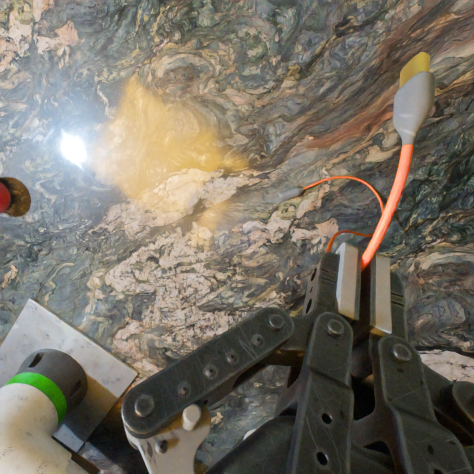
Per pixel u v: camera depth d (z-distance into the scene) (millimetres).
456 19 470
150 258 643
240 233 596
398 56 486
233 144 555
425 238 544
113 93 568
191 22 518
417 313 580
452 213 528
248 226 590
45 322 718
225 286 631
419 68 135
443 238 540
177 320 671
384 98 501
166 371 96
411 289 571
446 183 518
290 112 527
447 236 538
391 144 515
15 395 621
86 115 587
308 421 86
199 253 621
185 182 588
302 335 112
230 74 527
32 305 712
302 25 494
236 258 611
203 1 508
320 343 106
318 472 80
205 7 509
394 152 518
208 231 606
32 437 583
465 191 518
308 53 501
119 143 590
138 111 568
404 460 85
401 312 122
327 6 484
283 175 555
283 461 86
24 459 554
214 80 534
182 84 544
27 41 571
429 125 501
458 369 596
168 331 682
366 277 131
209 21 513
